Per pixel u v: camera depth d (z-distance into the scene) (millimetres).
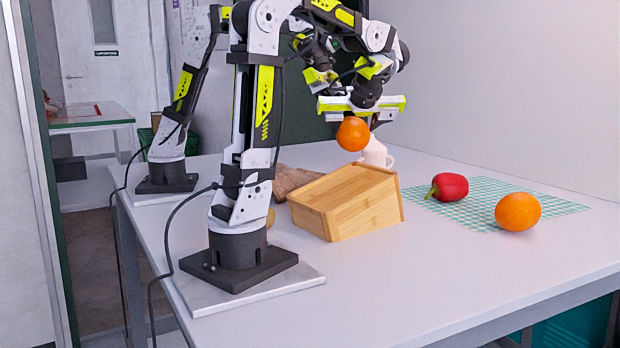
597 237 908
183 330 659
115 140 4702
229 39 733
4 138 1769
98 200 3374
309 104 2291
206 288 712
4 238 1834
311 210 913
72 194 3530
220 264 757
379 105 999
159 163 1204
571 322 1689
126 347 2065
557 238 906
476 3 1393
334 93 1120
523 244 882
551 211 1052
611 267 797
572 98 1169
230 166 743
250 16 690
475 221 1000
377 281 750
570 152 1191
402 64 951
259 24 694
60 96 4958
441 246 879
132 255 1593
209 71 3407
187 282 731
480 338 686
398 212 992
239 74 753
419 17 1614
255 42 701
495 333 700
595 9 1093
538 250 854
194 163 1572
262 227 750
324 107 977
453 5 1473
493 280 747
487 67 1387
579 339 1666
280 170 1202
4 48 1714
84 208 3329
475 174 1375
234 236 724
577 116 1163
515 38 1291
